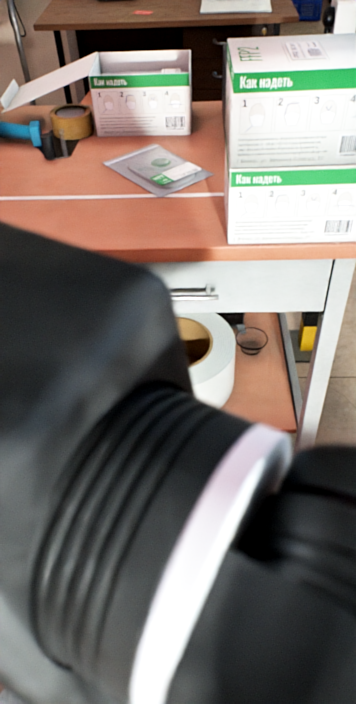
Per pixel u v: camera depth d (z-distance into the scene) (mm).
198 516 148
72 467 161
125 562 147
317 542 148
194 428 172
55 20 2320
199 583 140
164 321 191
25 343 164
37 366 157
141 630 144
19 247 202
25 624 158
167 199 1109
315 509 153
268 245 977
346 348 1908
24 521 149
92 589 150
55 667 175
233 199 922
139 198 1116
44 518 158
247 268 1046
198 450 162
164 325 192
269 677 130
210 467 157
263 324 1776
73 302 178
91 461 161
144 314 182
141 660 145
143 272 189
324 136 849
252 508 172
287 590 140
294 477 173
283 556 154
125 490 155
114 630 147
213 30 2318
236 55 841
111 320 173
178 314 1599
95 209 1090
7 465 141
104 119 1311
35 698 182
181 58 1366
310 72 785
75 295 180
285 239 975
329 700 121
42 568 157
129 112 1299
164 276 1063
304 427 1386
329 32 1237
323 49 845
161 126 1320
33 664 168
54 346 163
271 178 895
